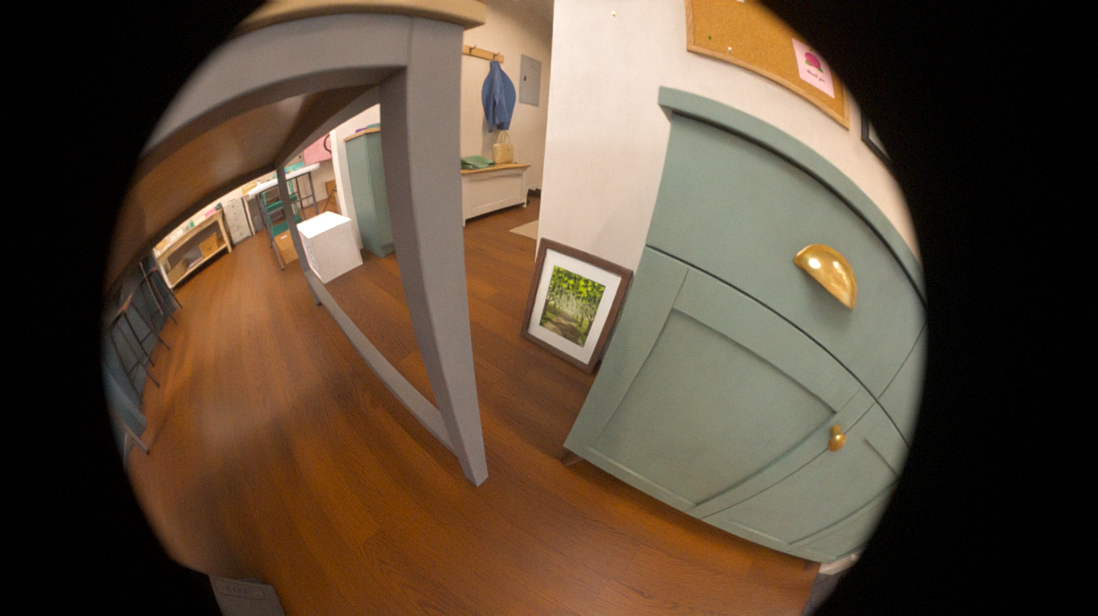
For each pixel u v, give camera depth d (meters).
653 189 0.543
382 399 0.786
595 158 0.589
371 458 0.627
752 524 0.298
